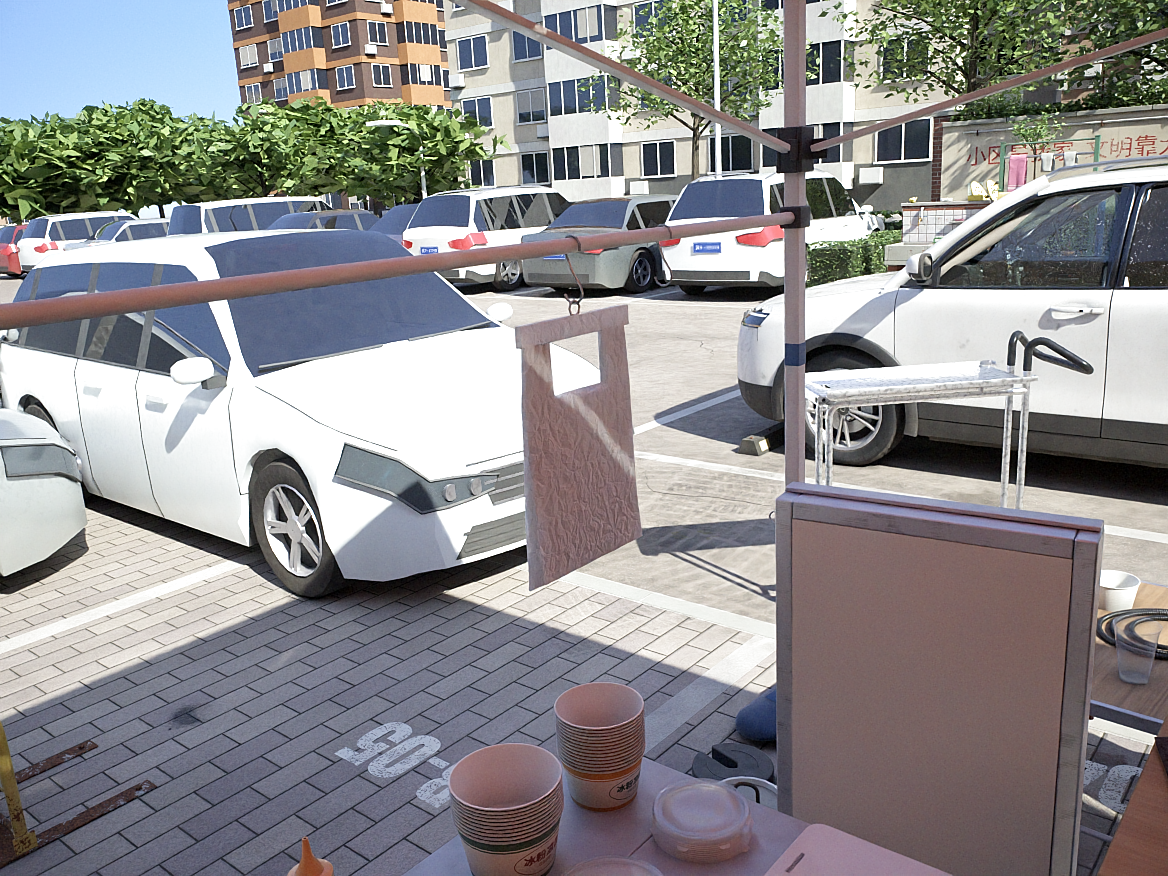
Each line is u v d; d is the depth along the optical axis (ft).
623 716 4.368
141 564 15.482
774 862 3.822
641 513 16.525
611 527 4.808
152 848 8.567
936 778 4.941
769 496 17.022
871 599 4.905
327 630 12.716
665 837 3.904
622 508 4.855
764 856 3.859
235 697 11.118
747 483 17.814
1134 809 3.810
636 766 4.175
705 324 37.639
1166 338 14.585
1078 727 4.486
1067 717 4.503
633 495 4.905
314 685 11.290
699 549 14.767
